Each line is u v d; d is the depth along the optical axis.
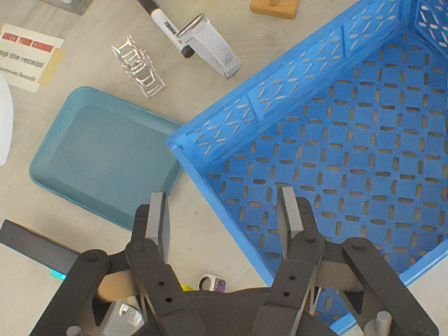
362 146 0.668
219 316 0.189
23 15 0.850
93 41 0.802
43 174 0.744
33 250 0.645
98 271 0.210
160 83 0.736
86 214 0.719
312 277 0.200
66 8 0.813
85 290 0.201
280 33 0.739
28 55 0.820
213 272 0.660
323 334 0.180
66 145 0.753
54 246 0.640
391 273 0.202
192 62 0.754
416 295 0.602
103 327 0.215
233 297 0.197
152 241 0.225
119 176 0.721
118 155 0.731
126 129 0.740
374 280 0.199
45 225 0.727
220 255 0.664
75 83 0.786
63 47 0.811
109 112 0.754
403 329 0.178
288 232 0.230
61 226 0.722
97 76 0.781
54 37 0.820
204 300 0.196
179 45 0.749
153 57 0.771
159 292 0.192
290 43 0.731
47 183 0.735
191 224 0.684
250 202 0.677
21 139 0.777
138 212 0.252
